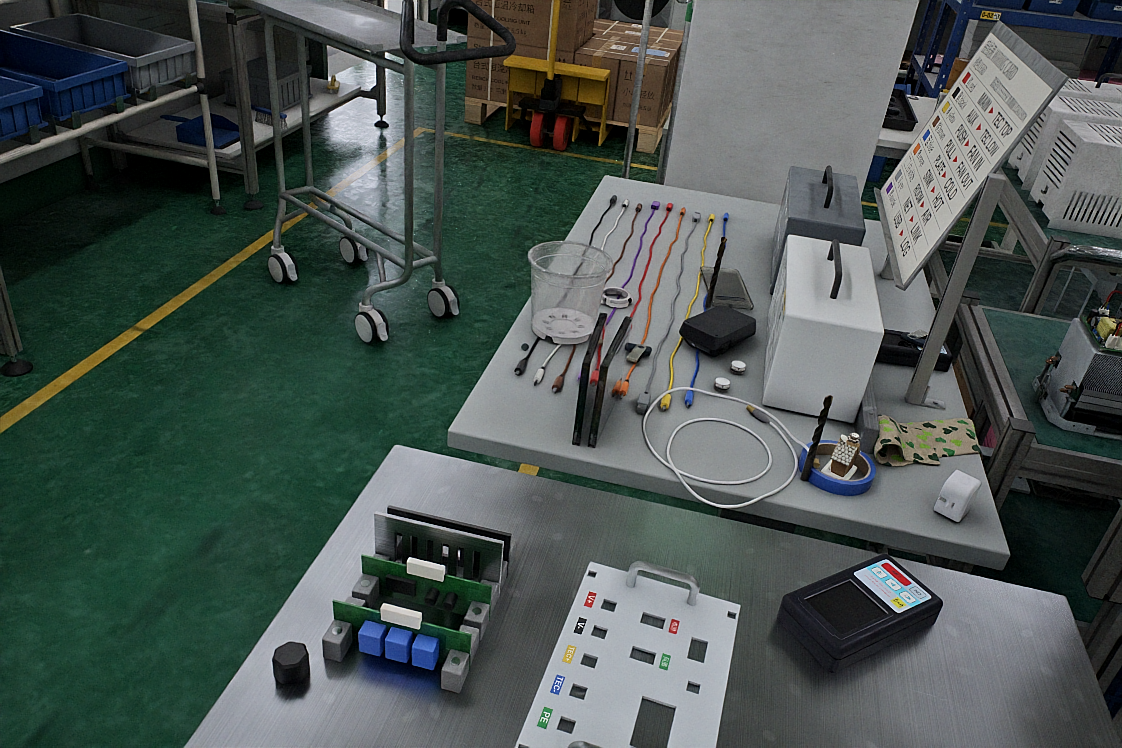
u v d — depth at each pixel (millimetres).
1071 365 1257
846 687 718
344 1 2867
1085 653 778
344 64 5832
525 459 1130
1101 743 698
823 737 675
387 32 2543
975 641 776
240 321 2854
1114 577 1146
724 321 1389
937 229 1229
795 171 1711
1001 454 1217
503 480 901
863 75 2085
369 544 803
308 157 3116
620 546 833
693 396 1263
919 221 1317
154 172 3875
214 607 1843
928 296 1642
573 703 674
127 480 2153
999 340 1468
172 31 3985
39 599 1821
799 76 2118
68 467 2173
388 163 4281
